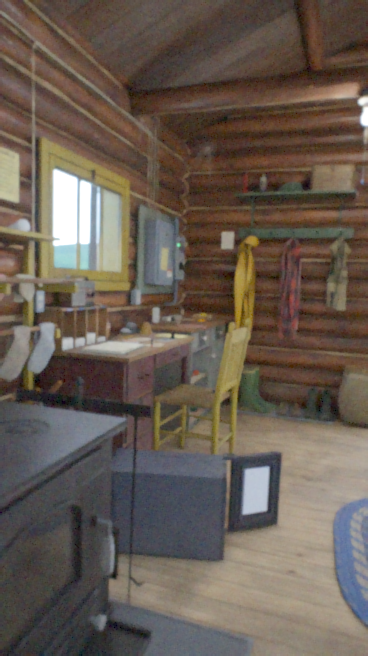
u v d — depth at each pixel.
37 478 0.858
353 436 3.498
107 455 1.184
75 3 2.350
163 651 1.391
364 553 1.942
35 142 2.307
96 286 2.827
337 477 2.730
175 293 4.071
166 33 2.824
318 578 1.776
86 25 2.520
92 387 2.282
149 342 2.756
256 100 2.926
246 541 2.014
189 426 3.367
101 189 2.856
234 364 2.748
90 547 1.083
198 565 1.831
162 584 1.708
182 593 1.662
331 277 3.858
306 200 4.020
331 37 3.574
